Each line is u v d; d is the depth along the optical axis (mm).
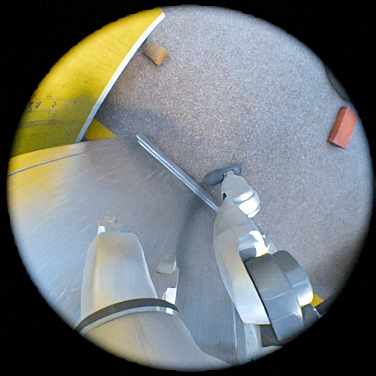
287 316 178
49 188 250
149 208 416
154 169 604
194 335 245
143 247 314
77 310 164
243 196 466
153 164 630
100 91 487
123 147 552
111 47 375
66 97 384
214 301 338
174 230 425
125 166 476
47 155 288
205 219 610
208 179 844
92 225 267
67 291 172
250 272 219
